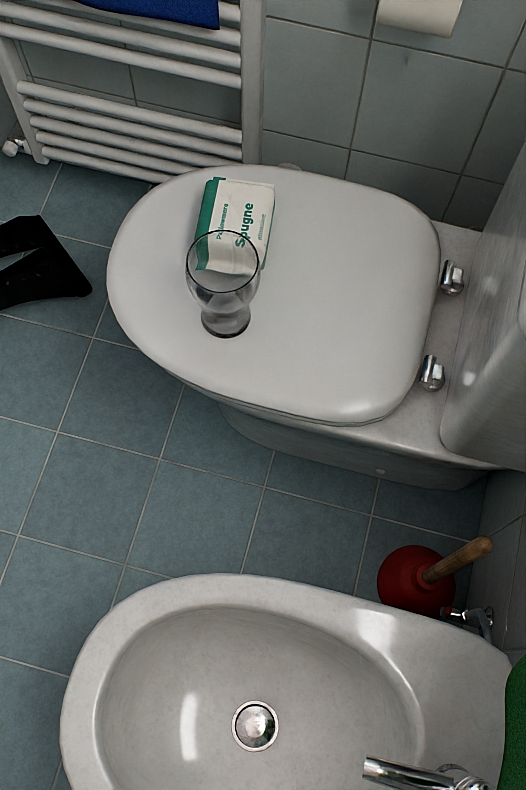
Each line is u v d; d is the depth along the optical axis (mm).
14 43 1258
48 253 1543
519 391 771
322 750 1004
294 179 1107
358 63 1185
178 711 1016
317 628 955
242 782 989
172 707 1016
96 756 889
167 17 1043
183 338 1016
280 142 1404
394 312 1031
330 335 1017
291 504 1400
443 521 1393
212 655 1036
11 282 1472
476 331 913
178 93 1355
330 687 1023
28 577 1348
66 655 1304
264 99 1312
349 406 988
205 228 999
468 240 1129
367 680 988
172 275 1046
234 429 1438
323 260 1056
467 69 1141
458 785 795
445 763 891
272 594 954
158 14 1041
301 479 1417
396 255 1062
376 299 1037
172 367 1009
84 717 903
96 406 1460
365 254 1061
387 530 1386
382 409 992
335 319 1025
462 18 1063
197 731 1012
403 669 926
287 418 1031
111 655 927
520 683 680
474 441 941
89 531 1378
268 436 1341
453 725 905
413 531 1386
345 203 1092
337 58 1187
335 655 1003
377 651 933
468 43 1098
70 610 1330
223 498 1402
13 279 1477
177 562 1361
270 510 1396
